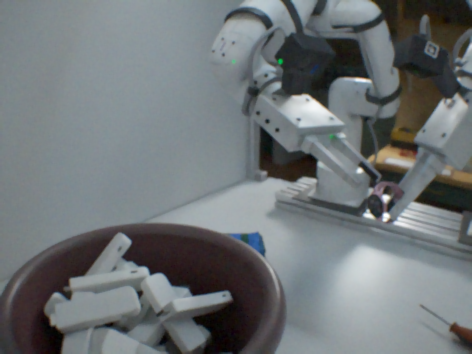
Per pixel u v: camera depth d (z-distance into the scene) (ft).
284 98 1.497
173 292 1.218
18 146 1.732
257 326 1.022
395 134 5.892
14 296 0.927
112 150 2.289
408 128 6.382
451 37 5.299
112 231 1.390
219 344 1.348
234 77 1.526
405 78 6.258
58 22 1.730
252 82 1.477
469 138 0.957
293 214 2.739
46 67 1.759
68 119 1.970
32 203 1.873
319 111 1.500
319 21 1.921
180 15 2.463
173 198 2.843
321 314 1.596
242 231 2.481
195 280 1.419
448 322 1.334
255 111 1.494
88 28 1.908
